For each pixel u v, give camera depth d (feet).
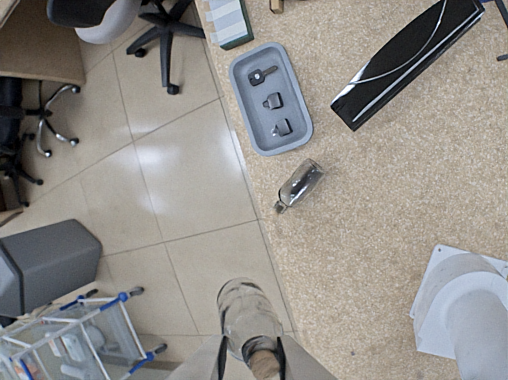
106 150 5.471
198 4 1.538
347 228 1.439
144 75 4.847
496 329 0.729
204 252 4.930
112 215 5.681
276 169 1.529
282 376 0.449
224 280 4.873
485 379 0.589
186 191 4.866
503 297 0.972
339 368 1.574
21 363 3.034
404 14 1.163
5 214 6.767
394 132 1.284
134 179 5.281
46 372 3.433
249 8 1.434
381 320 1.440
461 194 1.207
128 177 5.335
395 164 1.306
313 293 1.561
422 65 1.080
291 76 1.356
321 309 1.558
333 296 1.521
